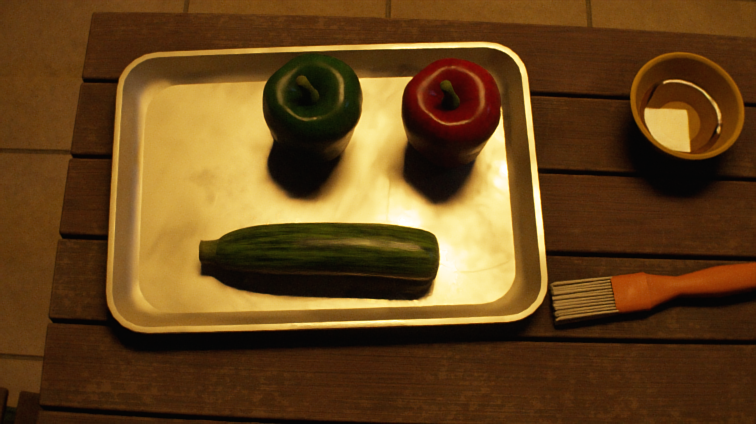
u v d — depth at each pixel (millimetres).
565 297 923
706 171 978
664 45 1025
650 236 956
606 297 923
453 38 1024
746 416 898
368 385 906
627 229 958
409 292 934
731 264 947
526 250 942
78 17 1875
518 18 1882
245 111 992
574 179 974
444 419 897
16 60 1844
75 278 936
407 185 968
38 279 1704
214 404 899
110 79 1007
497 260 945
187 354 914
